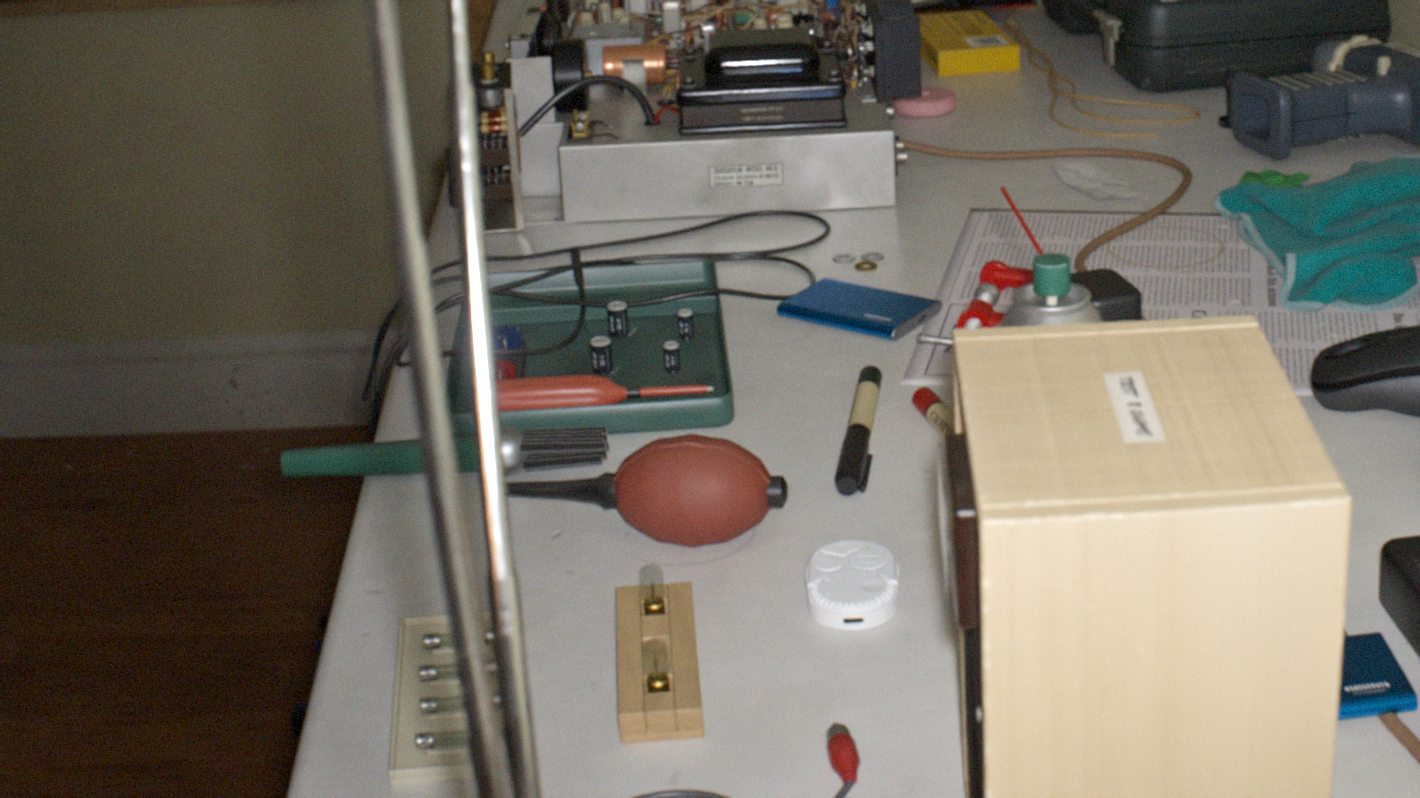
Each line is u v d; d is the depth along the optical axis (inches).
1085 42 69.21
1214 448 21.59
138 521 93.05
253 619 84.28
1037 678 20.50
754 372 41.66
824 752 27.81
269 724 75.95
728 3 63.30
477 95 51.34
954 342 24.81
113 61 99.19
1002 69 65.47
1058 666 20.48
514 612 18.11
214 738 74.65
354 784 26.63
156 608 84.72
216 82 100.44
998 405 22.85
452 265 47.27
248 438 103.11
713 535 33.59
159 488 96.75
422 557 33.48
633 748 27.85
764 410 39.76
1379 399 38.55
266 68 100.77
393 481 36.39
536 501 35.71
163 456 100.50
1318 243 47.88
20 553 89.00
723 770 27.33
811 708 28.98
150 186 100.98
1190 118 59.55
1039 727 20.65
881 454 37.72
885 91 54.48
